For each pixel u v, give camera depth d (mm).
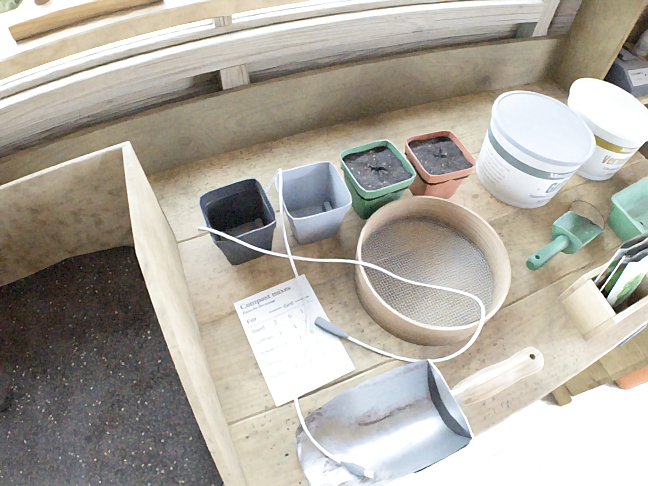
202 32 510
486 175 605
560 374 440
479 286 506
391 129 705
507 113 548
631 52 724
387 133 698
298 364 451
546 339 469
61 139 512
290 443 400
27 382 394
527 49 729
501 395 428
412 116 729
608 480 1045
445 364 453
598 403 1205
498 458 1120
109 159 402
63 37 298
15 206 388
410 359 451
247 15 534
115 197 447
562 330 475
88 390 391
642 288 455
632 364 891
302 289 499
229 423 412
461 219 540
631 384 1177
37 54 297
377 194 515
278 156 658
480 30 722
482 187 624
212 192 506
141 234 330
